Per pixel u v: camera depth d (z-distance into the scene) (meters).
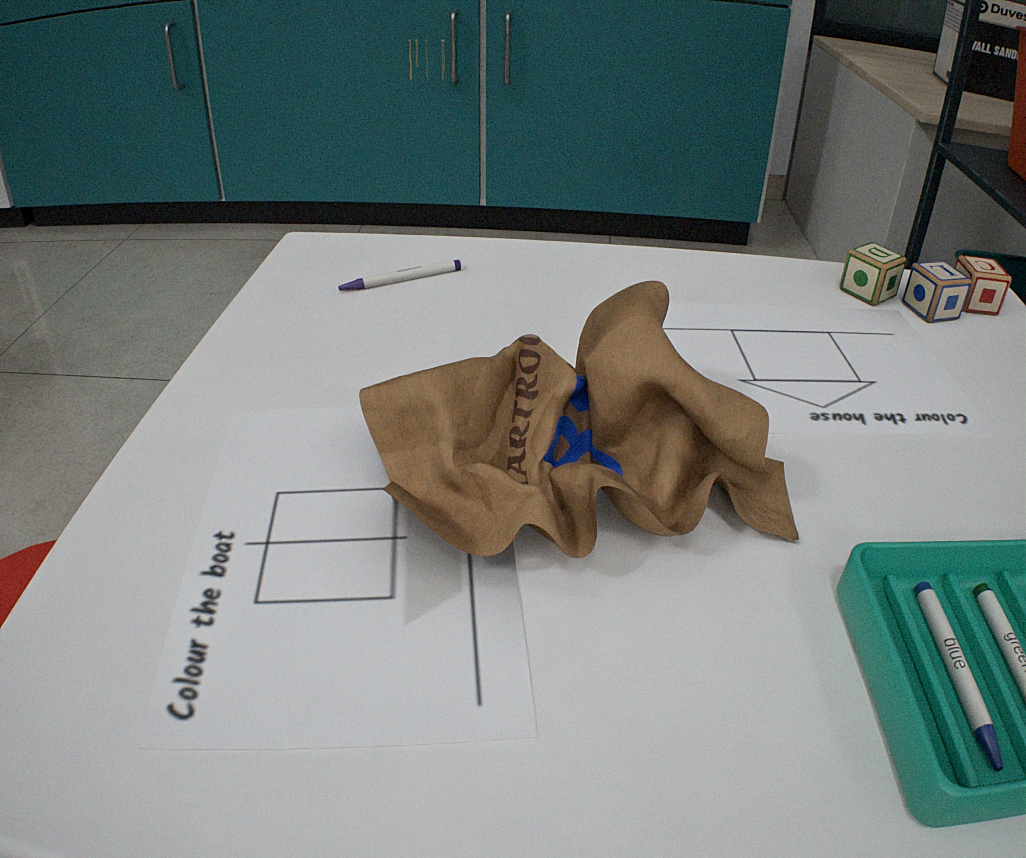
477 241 0.613
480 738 0.270
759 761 0.264
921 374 0.472
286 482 0.378
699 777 0.259
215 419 0.419
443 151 1.655
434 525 0.326
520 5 1.455
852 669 0.296
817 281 0.575
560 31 1.481
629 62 1.509
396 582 0.329
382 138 1.645
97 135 1.664
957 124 1.181
